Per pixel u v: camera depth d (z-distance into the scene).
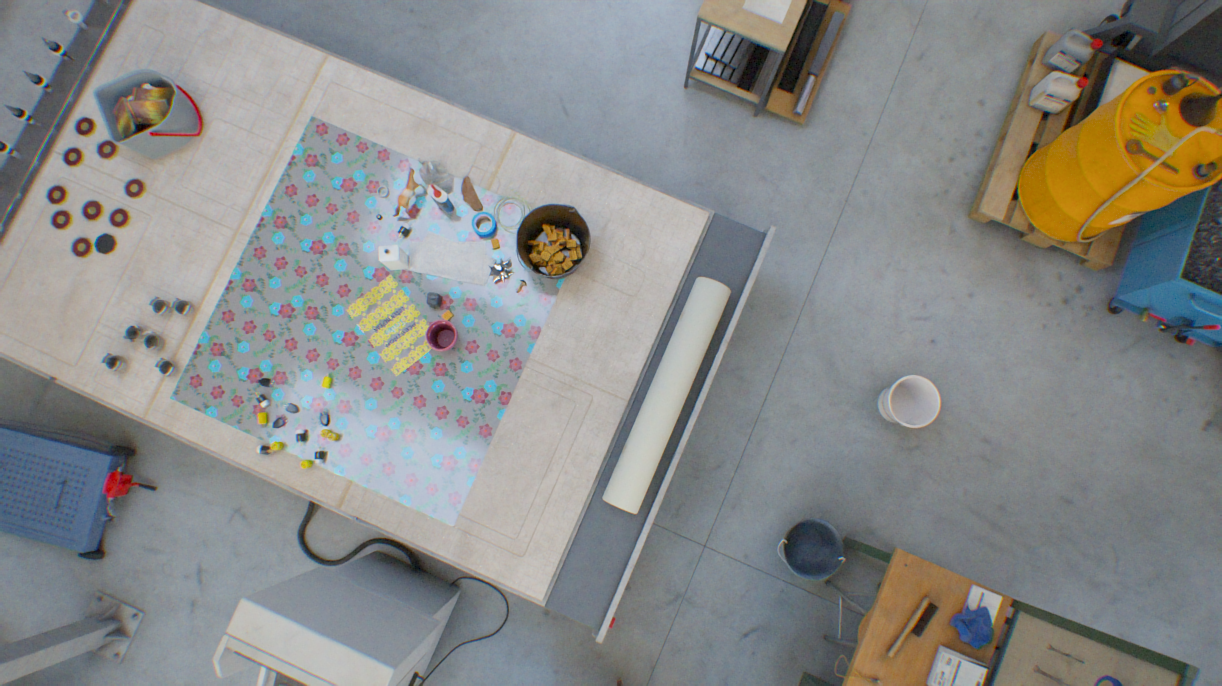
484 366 3.571
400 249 3.490
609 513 3.524
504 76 4.590
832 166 4.517
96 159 3.702
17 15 3.866
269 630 2.754
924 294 4.422
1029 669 3.115
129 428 4.340
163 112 3.497
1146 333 4.390
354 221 3.658
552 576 3.458
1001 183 4.353
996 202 4.339
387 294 3.613
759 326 4.401
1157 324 4.173
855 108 4.560
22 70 3.829
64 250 3.647
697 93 4.574
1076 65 4.298
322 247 3.643
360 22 4.636
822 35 4.518
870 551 3.793
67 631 3.844
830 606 4.210
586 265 3.630
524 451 3.525
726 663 4.175
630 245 3.641
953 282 4.430
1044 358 4.374
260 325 3.598
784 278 4.435
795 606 4.211
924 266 4.442
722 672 4.169
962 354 4.378
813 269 4.441
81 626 3.952
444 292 3.615
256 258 3.637
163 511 4.282
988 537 4.253
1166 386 4.353
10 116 3.799
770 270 4.441
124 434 4.336
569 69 4.595
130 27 3.786
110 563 4.248
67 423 4.344
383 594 3.513
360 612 3.151
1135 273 4.040
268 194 3.677
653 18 4.633
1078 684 2.802
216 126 3.720
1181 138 3.486
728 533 4.260
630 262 3.631
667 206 3.664
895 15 4.633
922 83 4.579
